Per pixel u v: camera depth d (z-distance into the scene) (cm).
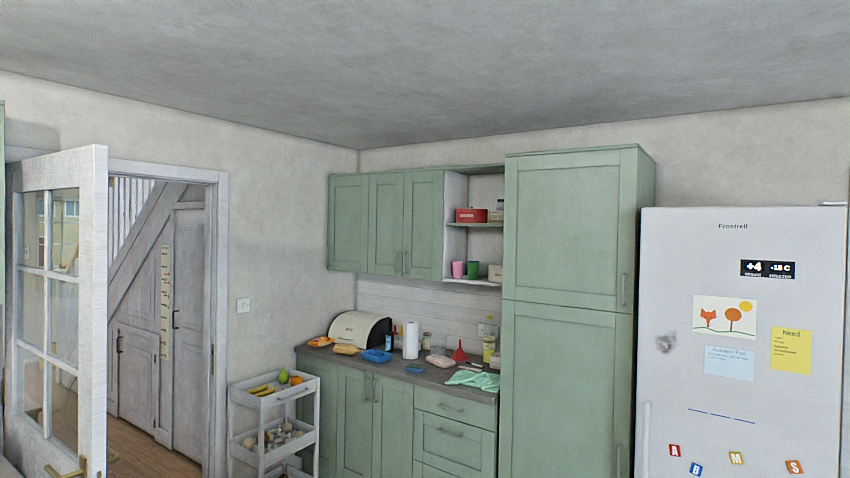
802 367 145.6
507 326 215.2
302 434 271.1
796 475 146.6
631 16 121.6
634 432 192.9
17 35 141.9
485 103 209.8
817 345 143.6
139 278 366.7
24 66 170.7
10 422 173.6
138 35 140.2
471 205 290.7
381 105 216.7
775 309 149.6
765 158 204.8
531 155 208.4
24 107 181.8
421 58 155.0
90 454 129.0
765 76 166.5
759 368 152.1
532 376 208.8
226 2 118.1
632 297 183.6
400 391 252.0
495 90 189.6
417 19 125.8
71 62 165.4
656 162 230.3
